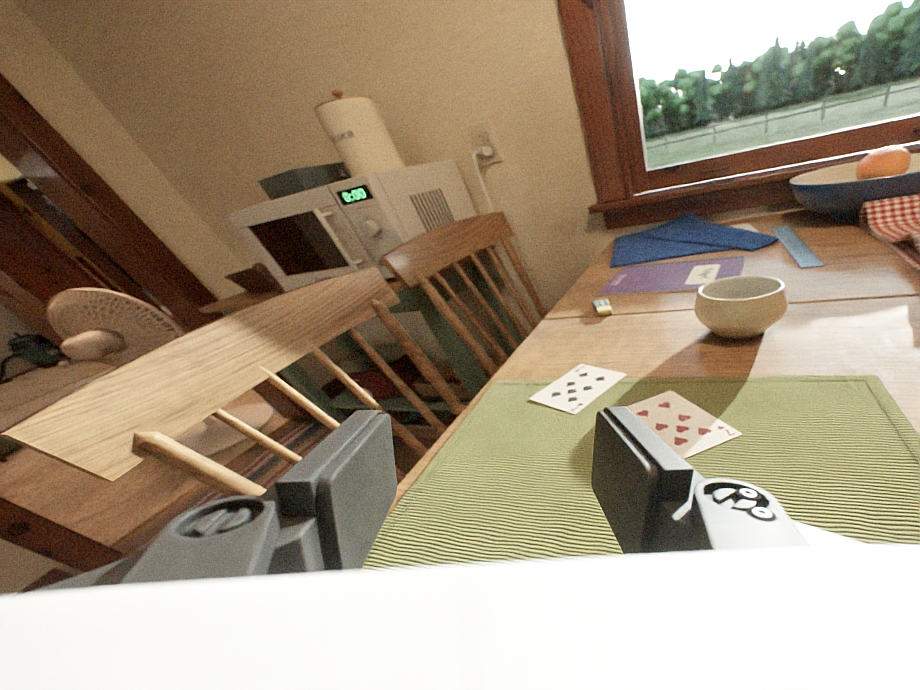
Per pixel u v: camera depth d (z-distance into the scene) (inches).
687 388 15.08
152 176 56.63
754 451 11.58
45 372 168.69
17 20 45.88
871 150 34.27
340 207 34.45
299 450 66.72
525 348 21.81
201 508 2.21
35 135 46.53
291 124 46.35
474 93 38.51
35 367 180.56
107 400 14.03
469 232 38.60
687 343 18.41
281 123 46.63
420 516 12.13
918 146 31.24
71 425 13.02
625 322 22.05
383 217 33.72
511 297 54.83
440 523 11.70
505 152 41.53
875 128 33.18
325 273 40.62
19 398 138.87
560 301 27.63
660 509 2.71
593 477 4.25
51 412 12.72
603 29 33.09
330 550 2.61
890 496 9.44
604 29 33.05
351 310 24.25
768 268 24.73
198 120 49.63
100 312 67.55
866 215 27.70
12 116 45.03
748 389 14.23
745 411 13.22
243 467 66.16
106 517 61.67
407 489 13.51
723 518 2.22
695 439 12.51
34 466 84.64
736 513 2.27
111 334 64.57
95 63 48.24
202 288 61.32
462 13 34.43
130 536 56.13
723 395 14.23
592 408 15.24
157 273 57.40
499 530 11.01
